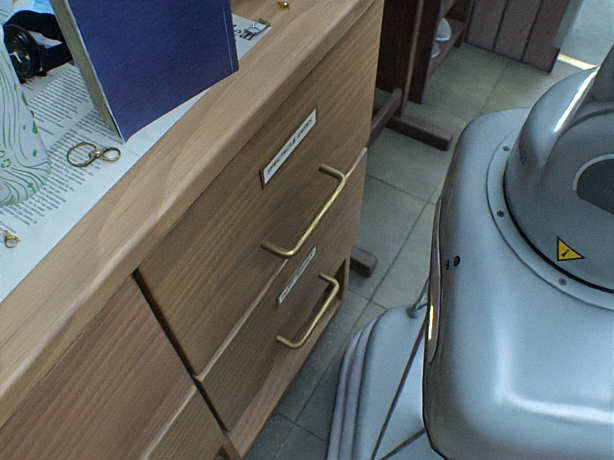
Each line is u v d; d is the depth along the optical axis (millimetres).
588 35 1848
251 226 535
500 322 375
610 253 348
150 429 529
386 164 1527
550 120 379
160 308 446
